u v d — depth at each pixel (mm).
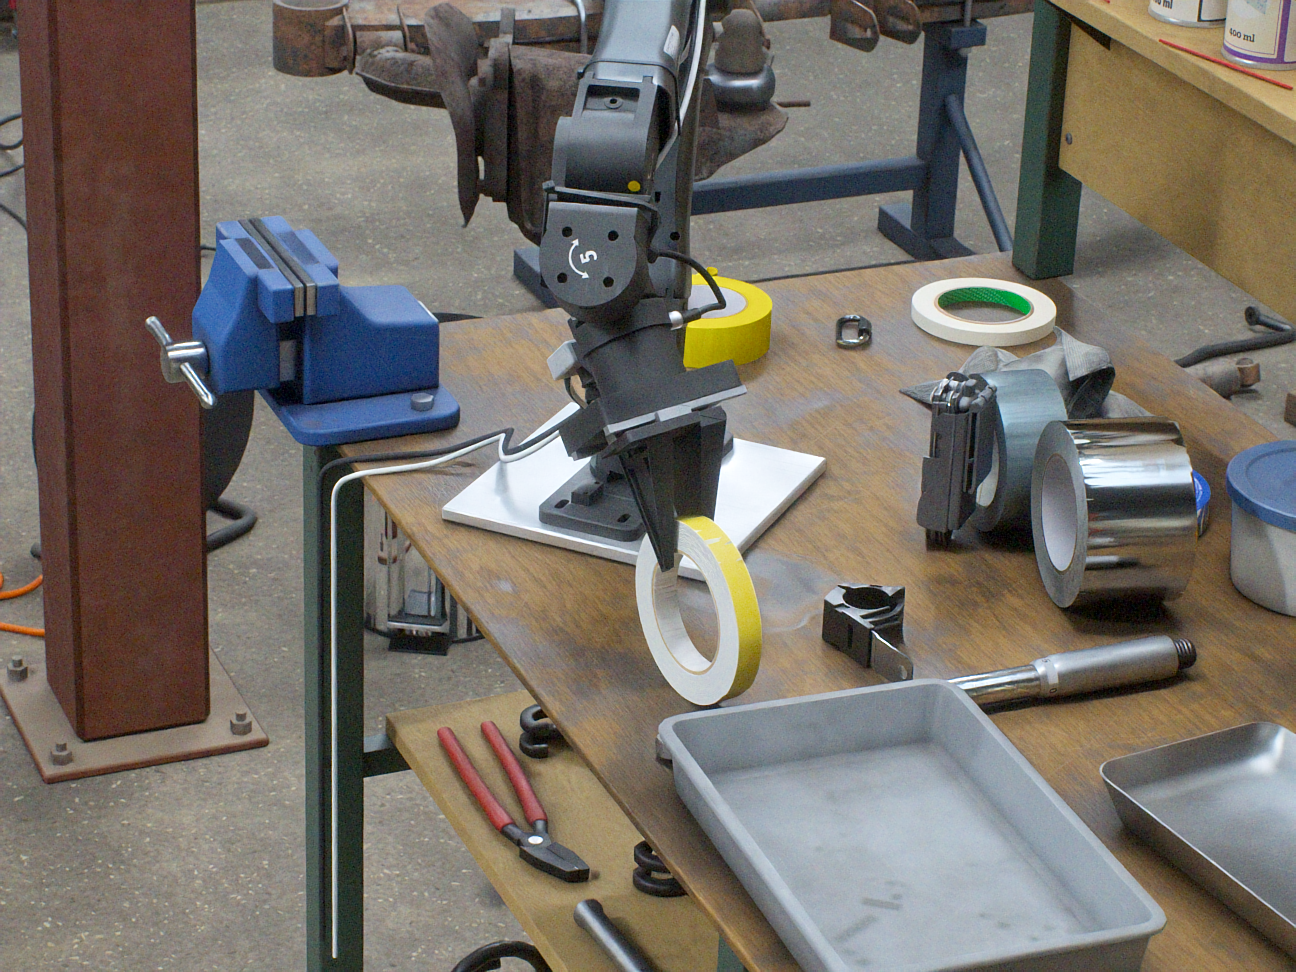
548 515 2343
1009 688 2143
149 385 3494
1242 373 4622
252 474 4300
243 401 4106
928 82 4945
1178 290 4987
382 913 3379
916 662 2205
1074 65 2740
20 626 3888
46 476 3601
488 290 4893
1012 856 1984
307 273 2453
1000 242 4838
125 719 3646
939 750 2092
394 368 2523
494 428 2518
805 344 2685
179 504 3564
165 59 3355
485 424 2524
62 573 3592
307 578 2723
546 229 2071
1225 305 4939
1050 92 2757
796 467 2446
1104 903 1904
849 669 2193
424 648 3880
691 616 2253
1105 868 1902
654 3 2184
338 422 2484
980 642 2234
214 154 5375
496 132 3900
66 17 3296
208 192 5219
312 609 2722
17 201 5155
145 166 3393
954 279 2791
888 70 5882
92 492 3518
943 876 1961
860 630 2190
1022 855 1985
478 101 3932
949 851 1986
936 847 1990
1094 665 2160
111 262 3421
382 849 3489
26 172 3486
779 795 2038
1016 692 2145
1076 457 2227
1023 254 2836
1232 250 2557
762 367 2640
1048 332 2720
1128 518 2213
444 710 2824
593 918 2505
